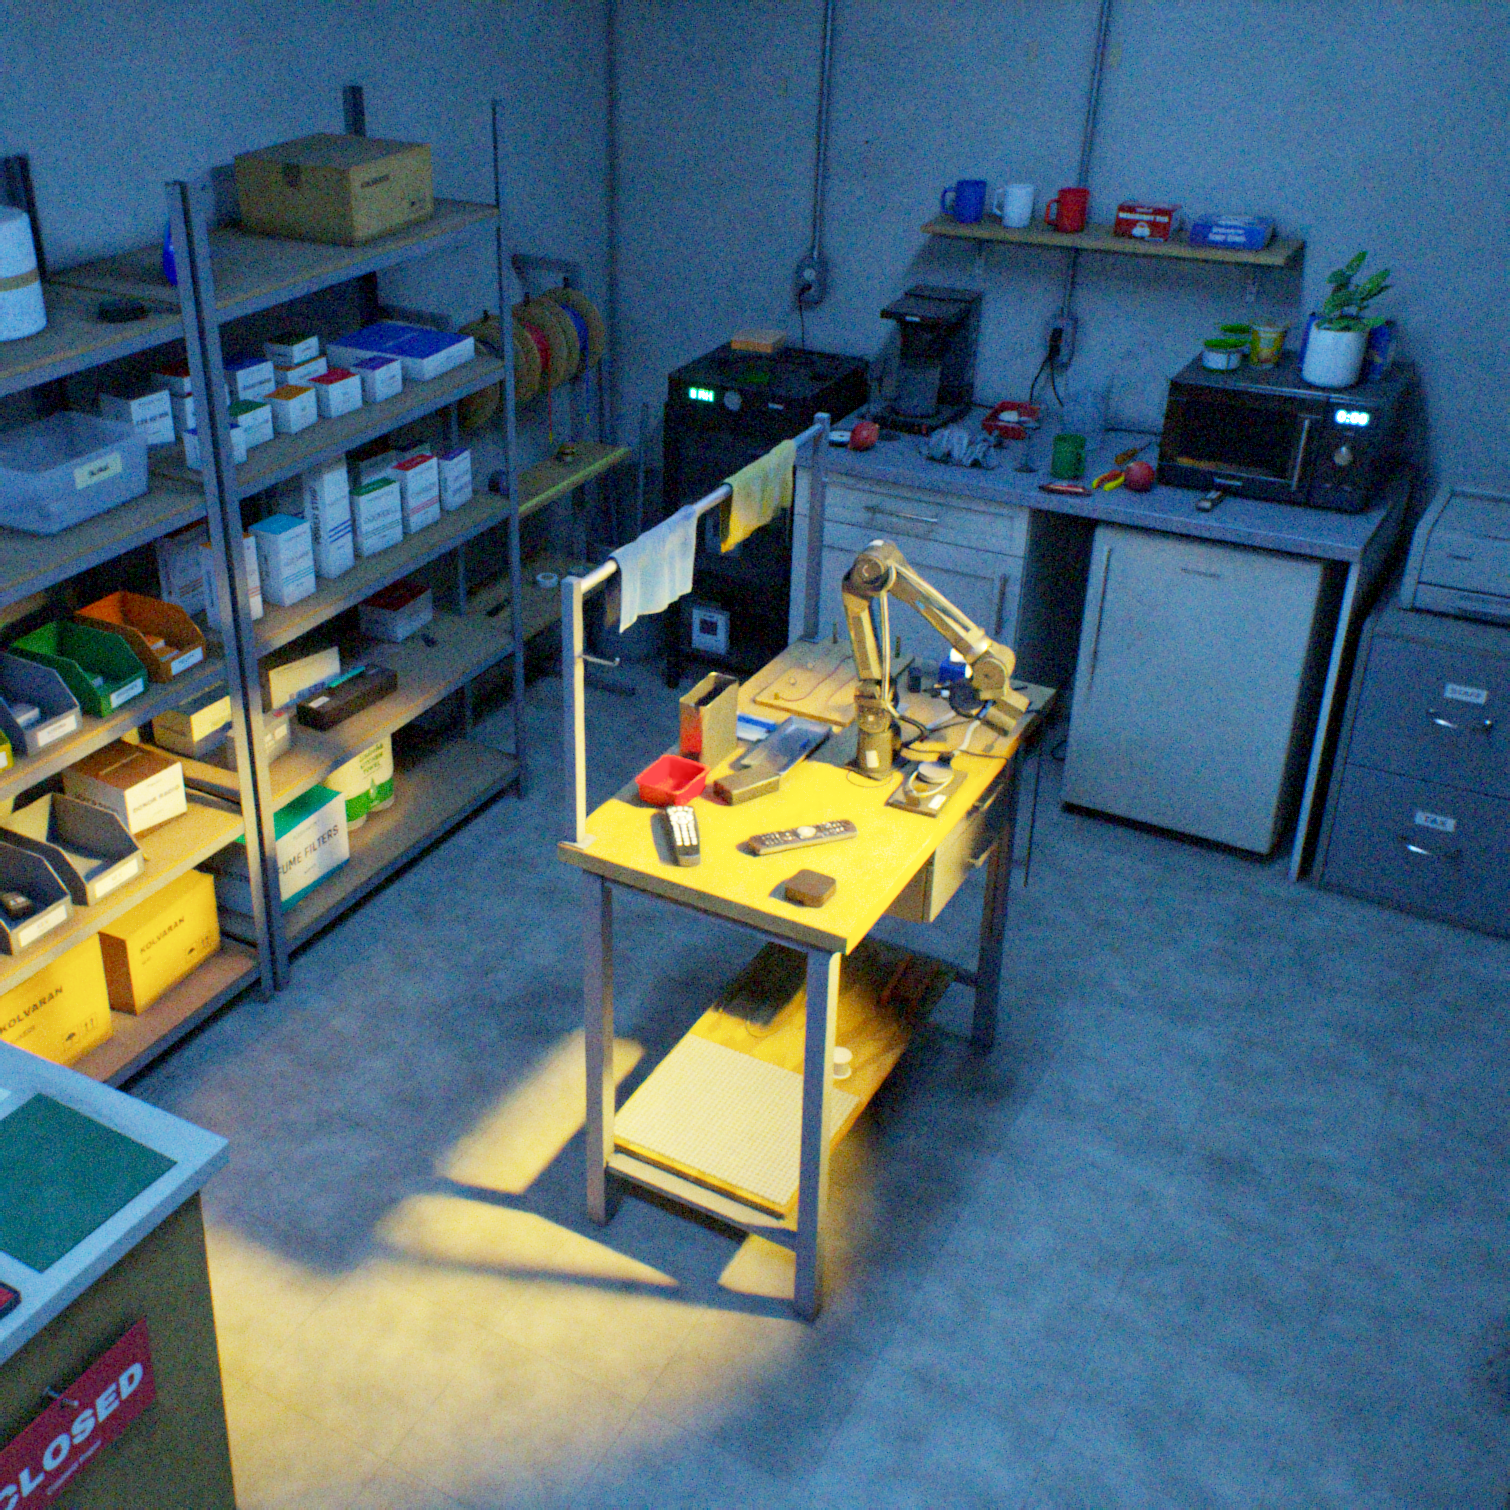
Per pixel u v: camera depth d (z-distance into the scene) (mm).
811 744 3334
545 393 5356
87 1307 2161
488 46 4735
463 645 4625
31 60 3511
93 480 3397
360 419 3954
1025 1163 3606
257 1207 3522
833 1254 3391
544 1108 3760
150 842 3782
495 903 4444
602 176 5357
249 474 3645
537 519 5482
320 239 3886
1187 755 4535
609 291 5542
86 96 3640
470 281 4897
